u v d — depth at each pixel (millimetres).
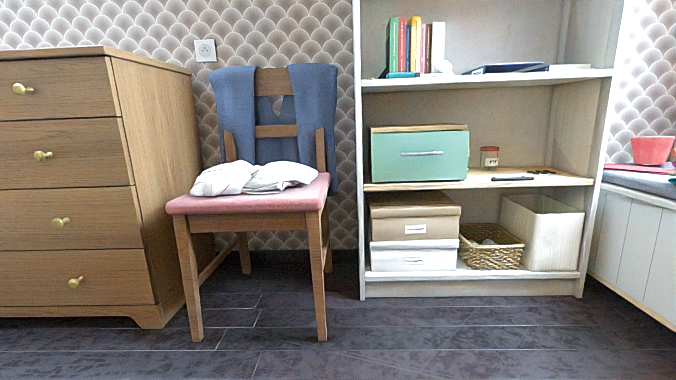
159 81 1072
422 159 1048
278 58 1268
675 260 853
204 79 1299
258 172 923
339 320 1058
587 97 1052
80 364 908
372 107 1275
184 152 1219
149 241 997
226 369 868
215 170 991
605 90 976
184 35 1261
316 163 1260
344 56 1257
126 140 913
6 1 1256
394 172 1062
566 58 1149
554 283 1140
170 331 1035
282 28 1241
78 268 999
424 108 1268
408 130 1045
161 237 1060
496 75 960
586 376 801
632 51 1212
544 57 1205
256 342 969
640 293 961
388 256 1148
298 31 1241
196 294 951
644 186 916
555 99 1217
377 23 1200
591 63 1030
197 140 1323
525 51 1203
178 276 1155
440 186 1054
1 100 880
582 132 1079
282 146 1300
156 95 1054
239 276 1381
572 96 1123
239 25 1244
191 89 1285
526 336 950
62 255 990
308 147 1230
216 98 1218
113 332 1041
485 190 1338
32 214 960
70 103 874
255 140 1267
